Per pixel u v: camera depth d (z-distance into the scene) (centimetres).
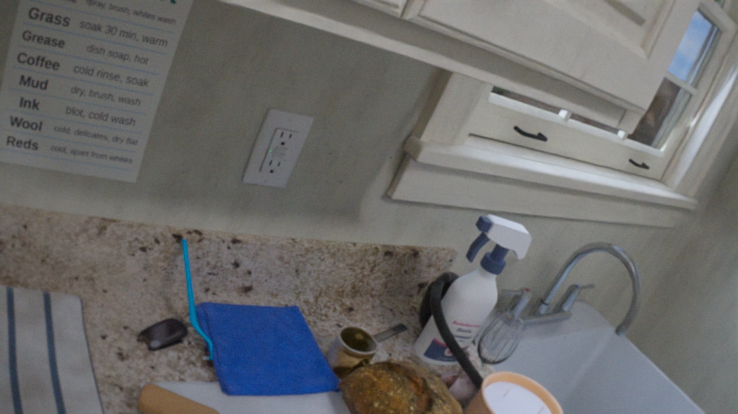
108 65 61.5
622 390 136.1
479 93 90.9
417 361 89.5
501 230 83.4
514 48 43.1
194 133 71.7
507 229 83.6
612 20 49.0
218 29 66.7
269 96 74.7
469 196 101.8
